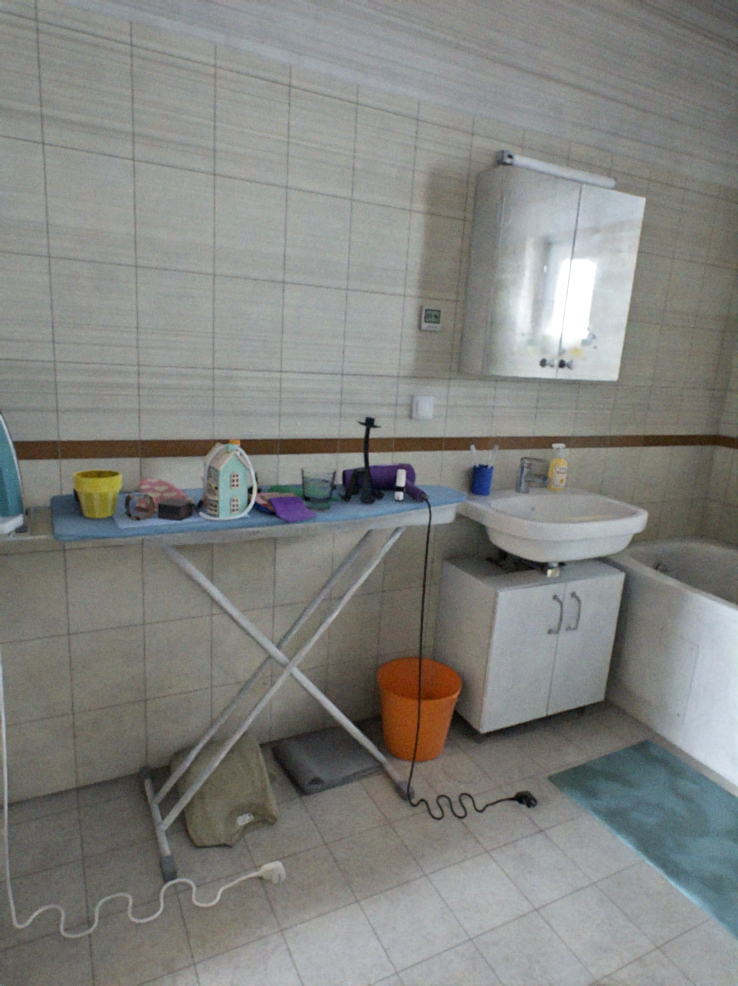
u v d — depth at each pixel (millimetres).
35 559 1680
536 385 2315
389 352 2010
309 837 1756
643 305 2462
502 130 2002
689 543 2808
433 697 2267
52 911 1484
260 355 1823
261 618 2030
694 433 2787
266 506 1575
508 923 1532
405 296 1988
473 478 2239
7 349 1537
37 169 1478
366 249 1892
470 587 2159
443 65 1872
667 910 1599
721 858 1765
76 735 1846
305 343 1876
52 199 1505
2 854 1632
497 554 2357
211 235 1685
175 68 1555
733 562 2727
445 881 1641
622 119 2213
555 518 2335
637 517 2070
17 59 1412
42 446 1622
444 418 2166
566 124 2114
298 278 1820
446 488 1985
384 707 2107
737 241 2617
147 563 1819
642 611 2392
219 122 1629
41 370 1581
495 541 2087
